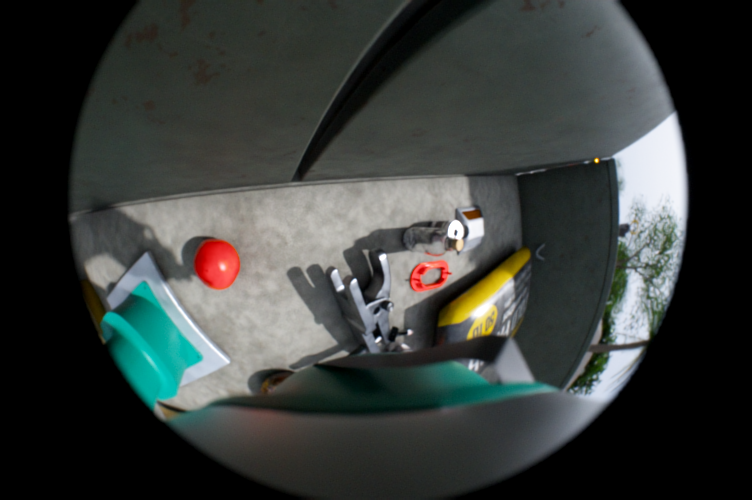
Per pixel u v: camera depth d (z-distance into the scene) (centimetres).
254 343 16.9
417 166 23.2
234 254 15.9
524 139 13.4
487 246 44.3
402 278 29.7
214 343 13.7
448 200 37.0
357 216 26.8
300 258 22.2
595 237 32.9
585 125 8.3
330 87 5.4
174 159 6.6
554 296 44.7
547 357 38.6
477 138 13.0
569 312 37.0
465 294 31.0
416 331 30.2
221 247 14.6
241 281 17.9
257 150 9.5
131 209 9.6
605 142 12.3
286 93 5.2
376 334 24.3
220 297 16.0
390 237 29.2
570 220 42.3
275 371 17.2
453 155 18.7
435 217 34.6
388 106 7.4
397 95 6.5
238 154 9.3
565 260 43.0
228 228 18.0
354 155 14.5
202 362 10.9
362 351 21.5
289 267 21.4
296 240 22.3
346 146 12.0
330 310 23.2
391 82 5.6
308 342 20.8
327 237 24.3
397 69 5.0
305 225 23.1
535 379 38.6
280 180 19.6
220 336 14.6
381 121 8.8
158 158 5.5
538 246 53.6
